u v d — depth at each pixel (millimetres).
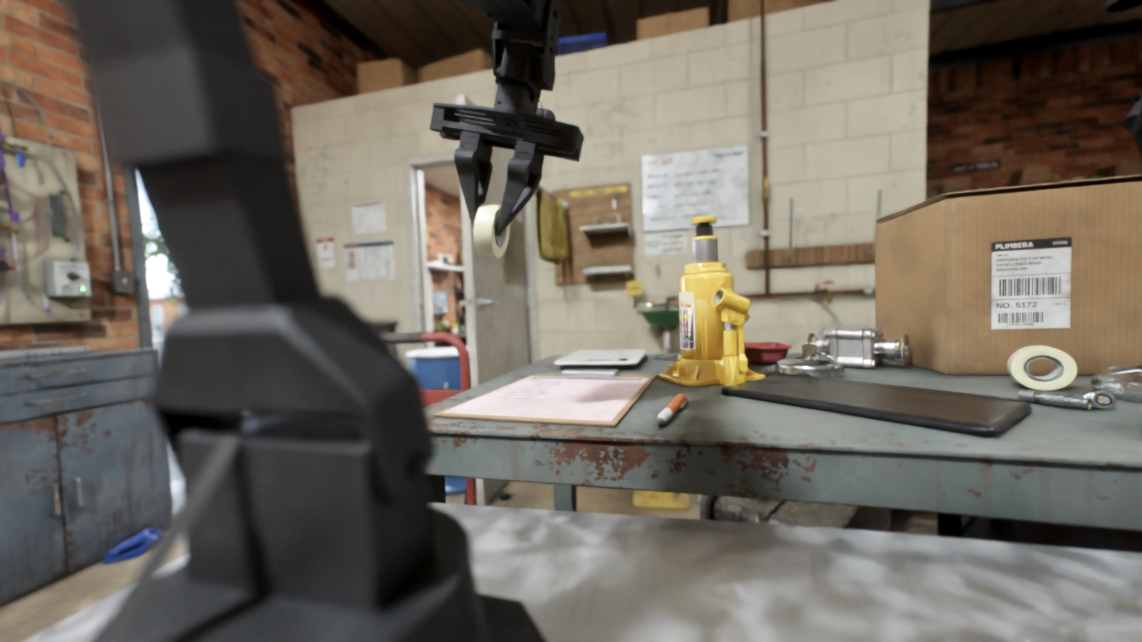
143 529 2022
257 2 3151
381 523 153
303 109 3340
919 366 761
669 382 720
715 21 4144
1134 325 636
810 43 2433
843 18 2387
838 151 2424
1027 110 4709
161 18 122
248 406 152
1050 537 1437
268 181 142
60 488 1773
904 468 379
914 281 767
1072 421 439
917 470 376
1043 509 356
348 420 181
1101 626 245
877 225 895
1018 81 4716
